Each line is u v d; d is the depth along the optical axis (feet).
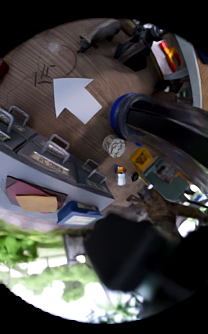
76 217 0.518
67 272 23.257
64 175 0.460
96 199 0.645
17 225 4.738
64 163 0.534
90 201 0.631
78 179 0.569
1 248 3.533
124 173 0.927
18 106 0.350
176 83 0.406
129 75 0.493
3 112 0.196
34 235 7.029
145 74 0.505
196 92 0.335
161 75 0.527
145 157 1.207
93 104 0.585
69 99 0.492
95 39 0.173
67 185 0.448
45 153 0.450
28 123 0.464
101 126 0.745
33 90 0.339
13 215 3.929
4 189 0.277
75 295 15.141
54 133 0.614
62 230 8.200
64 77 0.374
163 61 1.753
